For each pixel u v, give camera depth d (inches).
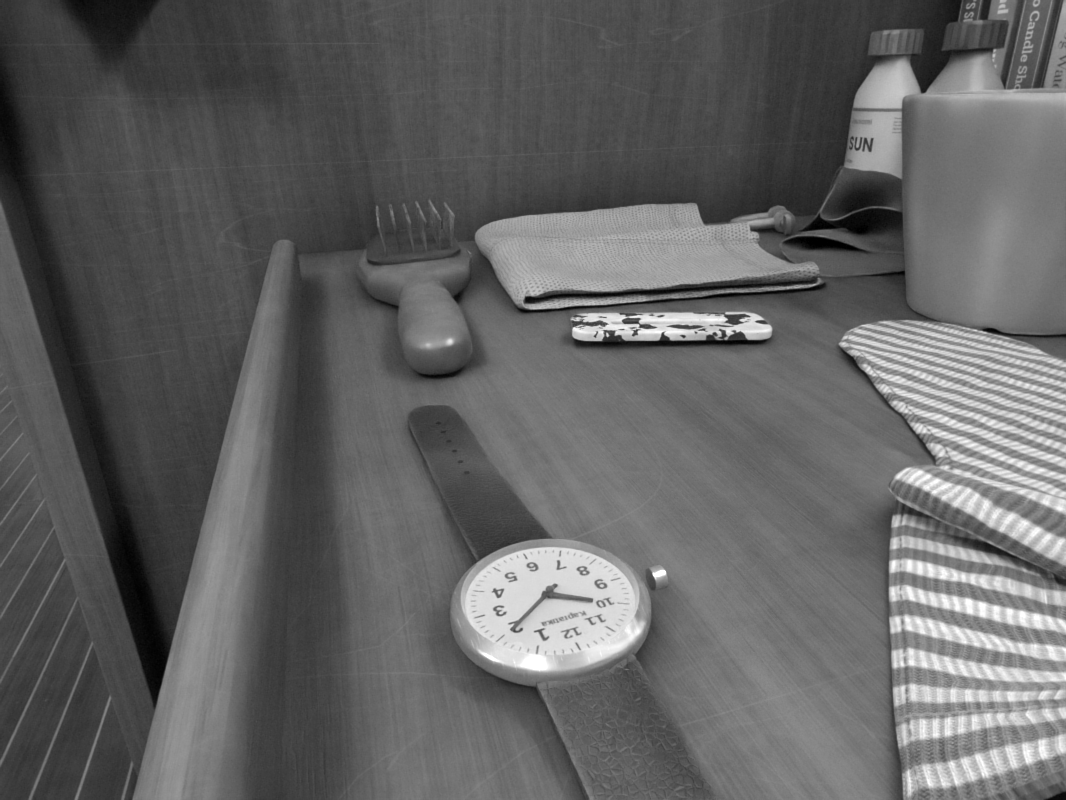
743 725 4.86
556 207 21.41
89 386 19.74
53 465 18.97
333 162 19.29
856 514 7.20
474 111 19.78
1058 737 3.96
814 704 5.01
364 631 5.80
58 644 51.05
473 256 18.94
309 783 4.52
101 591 20.64
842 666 5.33
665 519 7.20
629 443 8.76
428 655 5.53
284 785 4.52
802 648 5.51
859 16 21.74
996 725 4.31
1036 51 19.76
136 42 17.14
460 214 20.72
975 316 12.22
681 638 5.64
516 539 6.53
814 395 9.97
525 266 14.81
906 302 14.07
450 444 8.60
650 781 4.30
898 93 20.13
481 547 6.44
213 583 4.77
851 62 22.22
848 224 18.81
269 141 18.69
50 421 18.54
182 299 19.55
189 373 20.33
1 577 58.43
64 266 18.49
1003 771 3.94
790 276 14.63
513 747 4.74
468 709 5.04
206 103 17.99
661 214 20.54
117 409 20.17
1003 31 17.47
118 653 21.52
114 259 18.74
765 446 8.60
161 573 22.36
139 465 20.92
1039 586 5.91
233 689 3.98
